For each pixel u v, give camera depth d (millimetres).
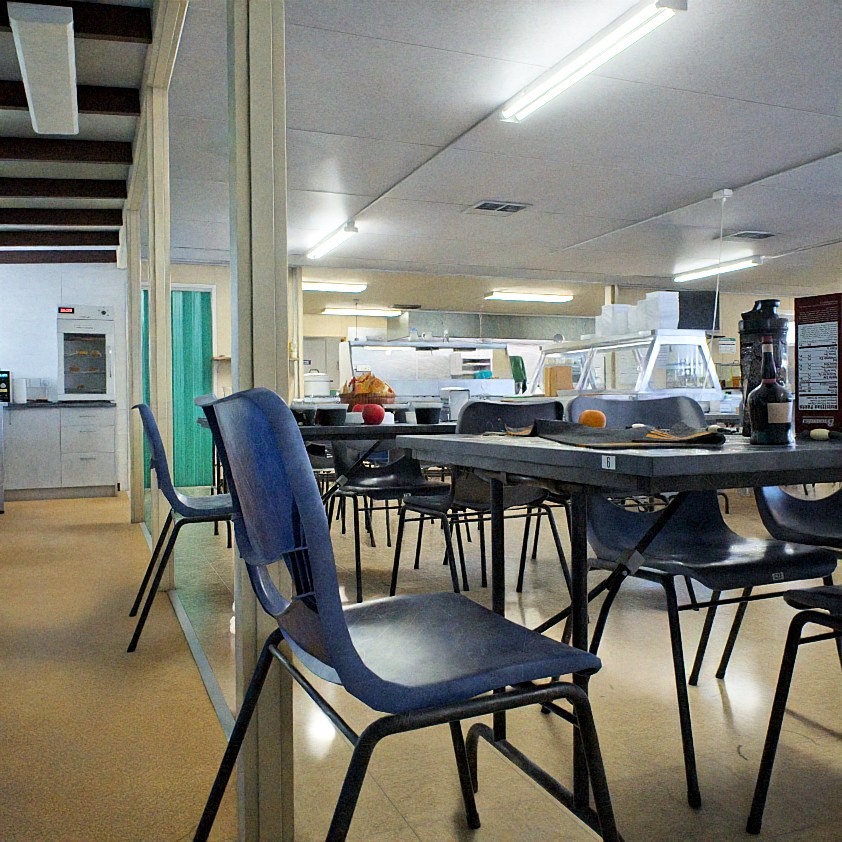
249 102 1421
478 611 1361
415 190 5703
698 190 5783
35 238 6851
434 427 2925
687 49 3489
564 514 6012
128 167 5238
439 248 7786
